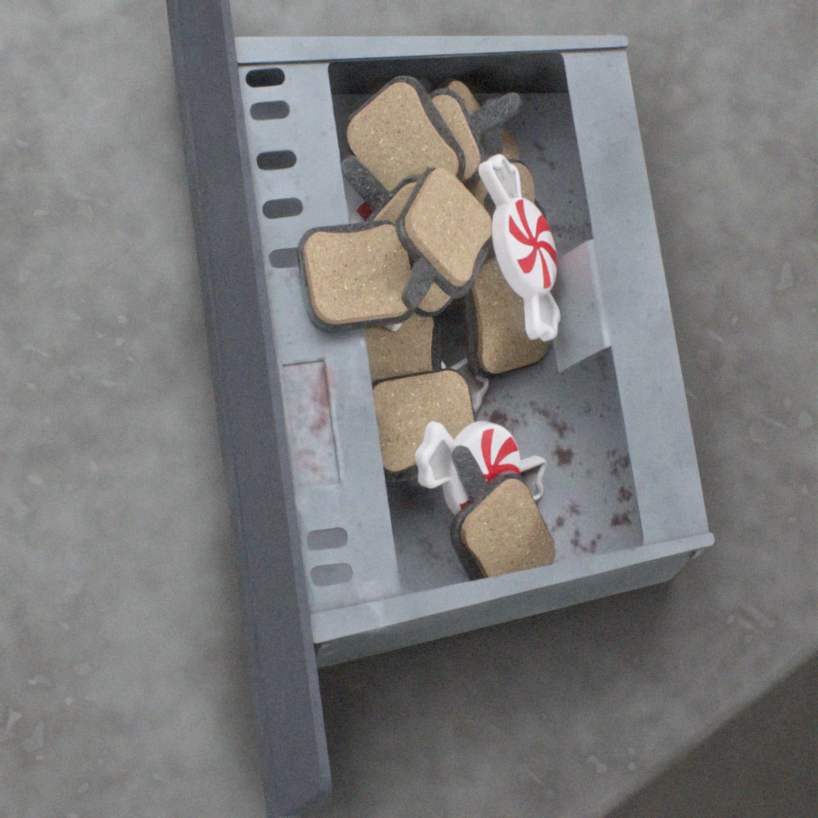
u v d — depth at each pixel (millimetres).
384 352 519
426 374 513
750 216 547
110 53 557
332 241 502
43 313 542
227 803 515
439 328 525
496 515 507
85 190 549
